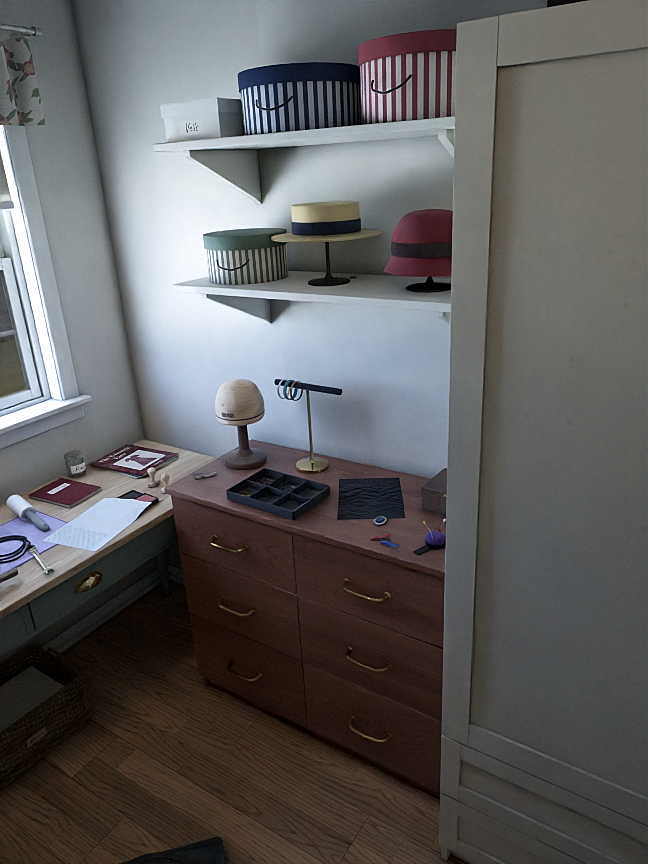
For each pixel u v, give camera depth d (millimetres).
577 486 1207
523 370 1188
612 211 1021
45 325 2398
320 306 2137
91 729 2295
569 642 1331
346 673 1963
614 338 1084
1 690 2299
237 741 2215
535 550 1302
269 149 2040
